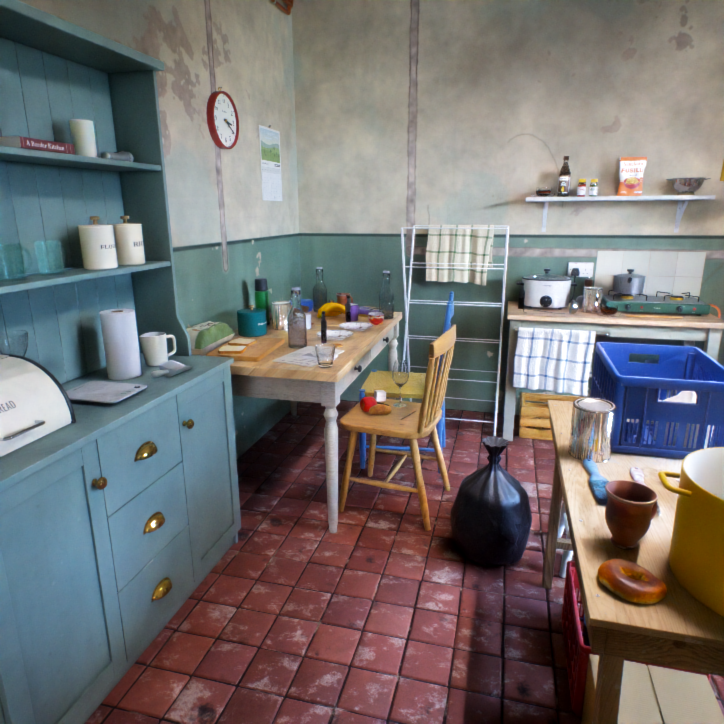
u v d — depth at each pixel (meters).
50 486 1.352
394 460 3.180
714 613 0.911
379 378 3.184
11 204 1.636
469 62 3.374
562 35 3.217
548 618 1.953
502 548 2.138
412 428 2.445
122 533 1.614
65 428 1.482
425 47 3.415
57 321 1.830
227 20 2.798
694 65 3.095
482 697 1.633
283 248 3.668
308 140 3.741
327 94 3.633
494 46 3.319
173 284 2.138
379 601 2.039
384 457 3.206
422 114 3.517
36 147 1.488
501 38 3.299
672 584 0.980
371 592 2.079
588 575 1.005
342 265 3.904
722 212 3.240
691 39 3.069
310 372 2.245
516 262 3.602
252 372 2.313
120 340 1.870
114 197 2.055
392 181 3.670
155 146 2.010
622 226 3.391
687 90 3.133
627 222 3.379
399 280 3.828
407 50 3.445
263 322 2.863
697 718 1.297
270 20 3.271
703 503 0.905
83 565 1.479
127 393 1.705
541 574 2.185
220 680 1.700
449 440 3.437
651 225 3.350
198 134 2.605
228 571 2.203
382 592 2.078
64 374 1.873
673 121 3.187
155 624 1.805
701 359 1.675
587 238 3.458
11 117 1.619
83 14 1.885
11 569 1.258
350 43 3.518
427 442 3.411
